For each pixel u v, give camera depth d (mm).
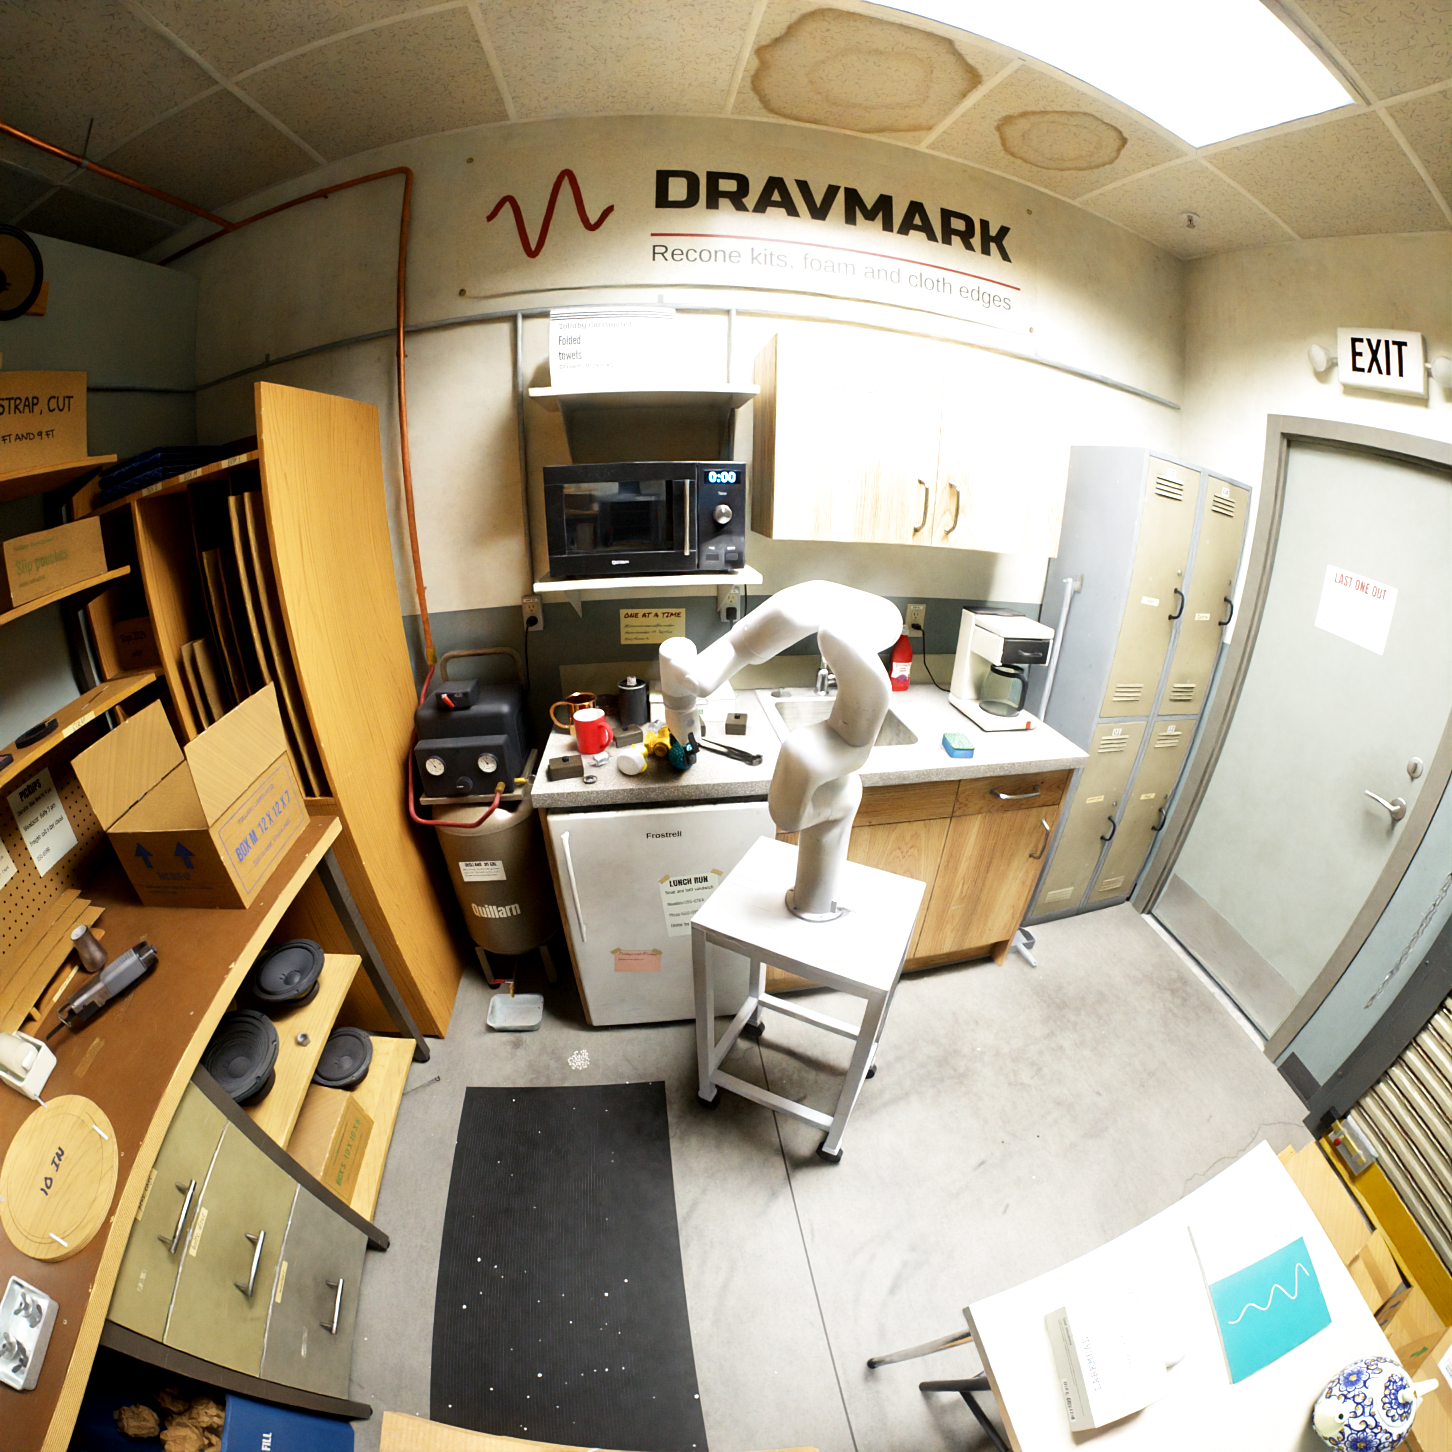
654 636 1702
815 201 1147
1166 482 1272
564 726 1482
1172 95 430
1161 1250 440
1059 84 577
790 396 1175
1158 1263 424
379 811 1332
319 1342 507
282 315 1033
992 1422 569
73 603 715
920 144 1035
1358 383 754
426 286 1113
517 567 1539
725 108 937
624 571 1244
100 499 718
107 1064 441
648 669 1740
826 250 1223
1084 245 1234
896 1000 1760
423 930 1531
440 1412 563
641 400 1258
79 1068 406
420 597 1476
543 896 1655
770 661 1789
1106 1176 1097
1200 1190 500
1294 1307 255
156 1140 398
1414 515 751
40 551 494
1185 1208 483
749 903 1112
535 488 1446
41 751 538
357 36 346
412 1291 832
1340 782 1160
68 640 747
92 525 633
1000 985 1787
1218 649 1573
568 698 1476
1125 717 1630
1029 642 1431
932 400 1213
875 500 1318
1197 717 1695
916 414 1227
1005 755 1415
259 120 465
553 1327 826
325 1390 428
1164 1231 464
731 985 1600
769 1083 1488
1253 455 1287
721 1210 1138
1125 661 1529
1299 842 1322
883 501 1322
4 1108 257
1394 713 943
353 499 1163
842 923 1058
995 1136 1278
